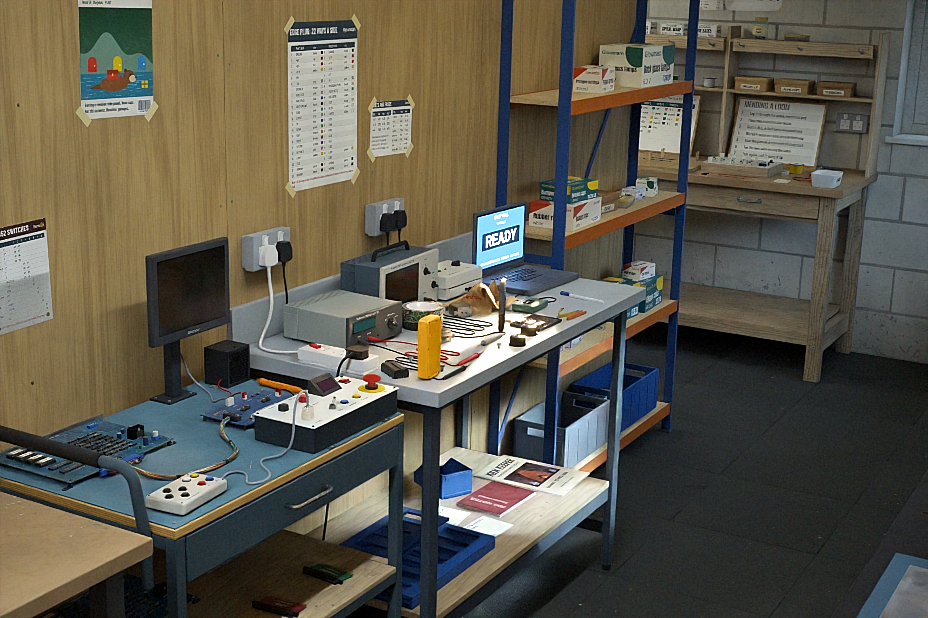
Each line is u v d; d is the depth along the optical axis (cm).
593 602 390.4
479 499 384.6
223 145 307.9
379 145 365.0
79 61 265.7
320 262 348.9
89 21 266.3
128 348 290.3
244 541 245.8
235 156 312.3
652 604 390.1
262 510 249.3
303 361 310.2
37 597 194.8
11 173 254.9
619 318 390.2
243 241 318.4
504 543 358.0
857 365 633.4
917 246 629.4
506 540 359.9
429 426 299.6
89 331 279.2
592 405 496.8
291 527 355.4
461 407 425.0
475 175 415.2
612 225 453.9
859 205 634.2
